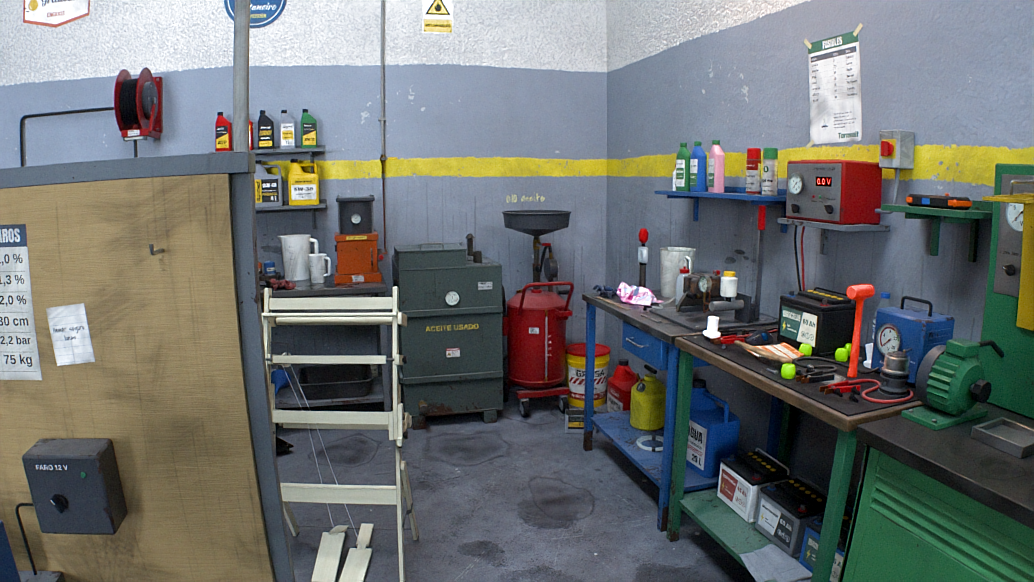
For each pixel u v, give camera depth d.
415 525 2.515
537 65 4.265
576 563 2.391
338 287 3.588
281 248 4.020
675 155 3.548
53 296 1.079
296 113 3.910
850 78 2.173
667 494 2.577
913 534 1.307
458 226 4.303
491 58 4.177
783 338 2.264
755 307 2.587
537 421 3.925
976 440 1.303
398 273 3.655
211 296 1.168
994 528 1.078
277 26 3.784
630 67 4.025
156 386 1.163
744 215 2.939
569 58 4.314
